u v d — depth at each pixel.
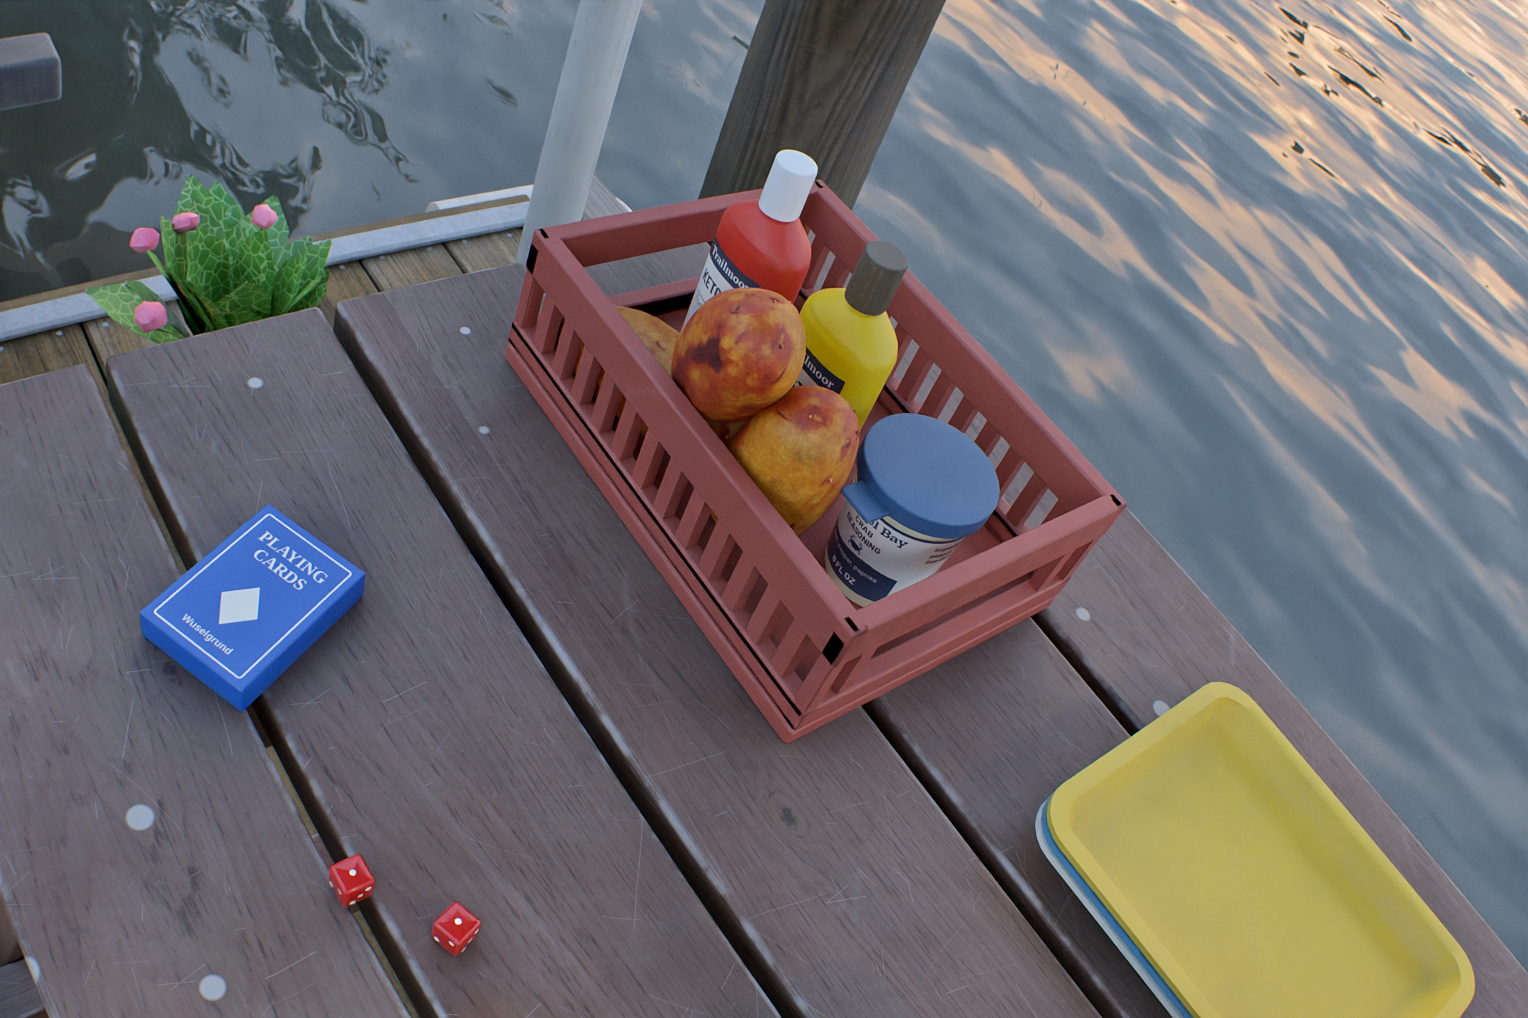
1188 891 0.658
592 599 0.680
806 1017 0.568
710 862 0.602
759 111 1.885
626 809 0.606
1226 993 0.623
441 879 0.552
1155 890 0.652
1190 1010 0.588
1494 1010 0.689
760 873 0.606
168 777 0.537
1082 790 0.653
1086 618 0.792
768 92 1.858
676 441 0.653
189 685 0.569
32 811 0.504
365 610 0.629
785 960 0.580
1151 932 0.608
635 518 0.708
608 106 1.581
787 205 0.692
